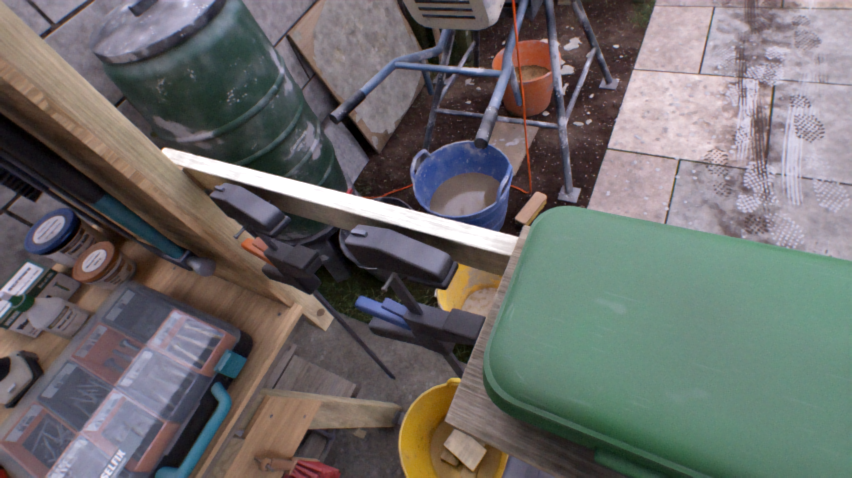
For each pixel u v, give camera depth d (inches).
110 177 19.40
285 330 28.94
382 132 86.17
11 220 43.26
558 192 71.12
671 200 65.47
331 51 74.47
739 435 7.12
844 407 7.00
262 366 27.83
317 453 44.65
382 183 81.85
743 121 70.22
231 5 41.26
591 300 8.97
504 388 8.55
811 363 7.45
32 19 40.88
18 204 43.45
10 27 14.51
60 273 34.55
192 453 23.94
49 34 42.36
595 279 9.21
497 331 9.19
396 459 54.13
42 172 18.10
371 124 83.57
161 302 29.30
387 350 62.58
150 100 40.71
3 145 16.73
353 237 15.62
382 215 16.48
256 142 46.83
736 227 60.56
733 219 61.32
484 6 43.42
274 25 65.63
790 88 71.77
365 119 82.20
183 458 25.63
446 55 67.03
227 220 24.53
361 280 70.54
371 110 83.24
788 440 6.93
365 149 88.40
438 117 88.63
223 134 44.40
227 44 40.26
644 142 72.57
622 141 73.90
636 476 7.80
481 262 15.56
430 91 61.21
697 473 7.15
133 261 35.65
